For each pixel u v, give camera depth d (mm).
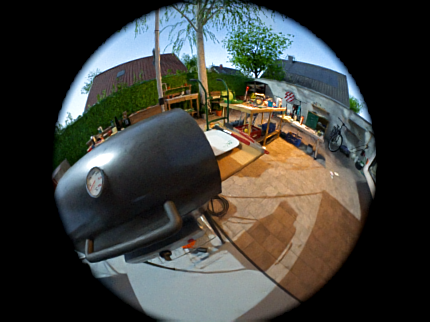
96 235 78
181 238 257
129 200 131
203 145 200
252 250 677
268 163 1538
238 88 4149
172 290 359
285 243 647
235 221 927
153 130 184
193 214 249
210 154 204
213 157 207
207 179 207
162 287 362
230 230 859
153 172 157
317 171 1309
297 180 1228
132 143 158
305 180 1203
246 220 923
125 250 82
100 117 1539
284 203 999
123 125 2290
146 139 169
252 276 472
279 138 2200
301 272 338
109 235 102
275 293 270
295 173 1335
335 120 1885
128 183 134
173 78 2454
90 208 82
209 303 289
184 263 598
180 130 195
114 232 110
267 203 1039
